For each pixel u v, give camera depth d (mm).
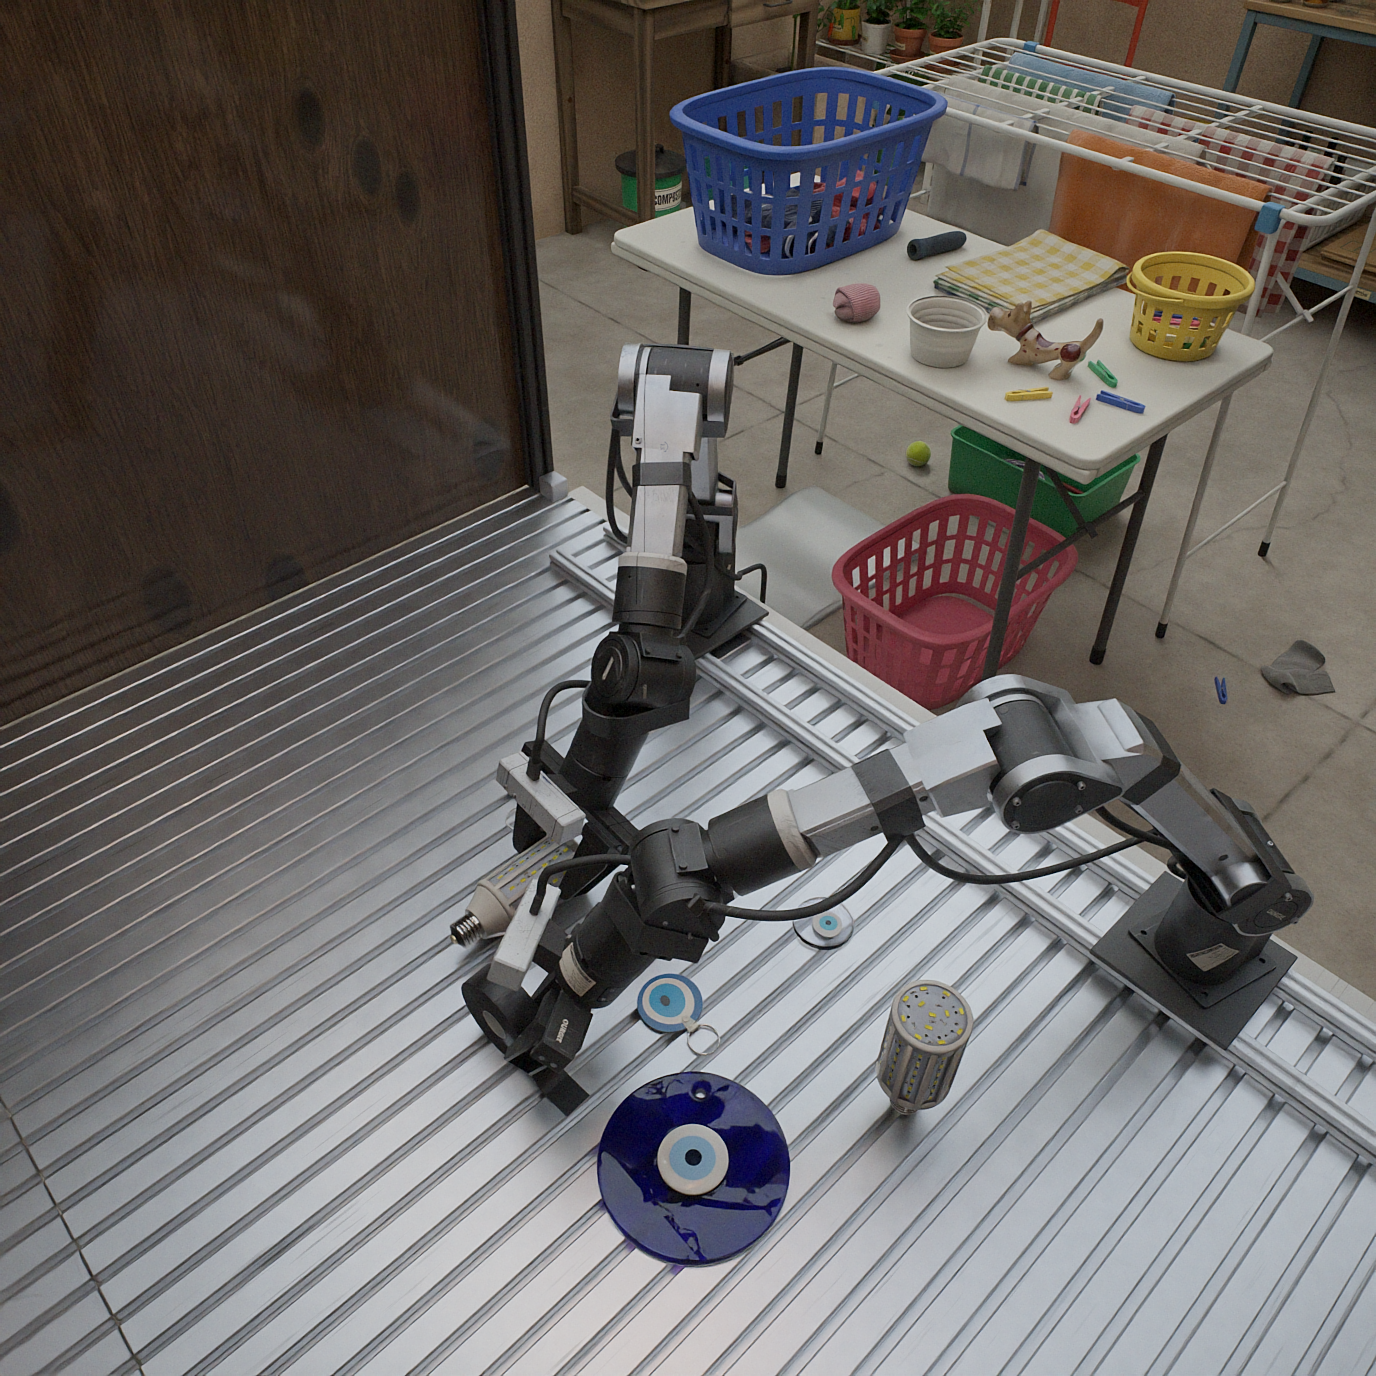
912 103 2145
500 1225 831
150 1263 809
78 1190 847
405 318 1282
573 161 3912
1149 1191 868
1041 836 1108
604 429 3091
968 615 2517
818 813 744
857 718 1225
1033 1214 842
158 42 973
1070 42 4231
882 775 739
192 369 1141
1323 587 2615
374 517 1398
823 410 2915
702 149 1982
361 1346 772
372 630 1322
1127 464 2754
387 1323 783
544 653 1296
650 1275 808
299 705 1228
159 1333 777
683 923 757
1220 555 2702
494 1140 878
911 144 2051
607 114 3962
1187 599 2576
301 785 1144
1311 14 3126
